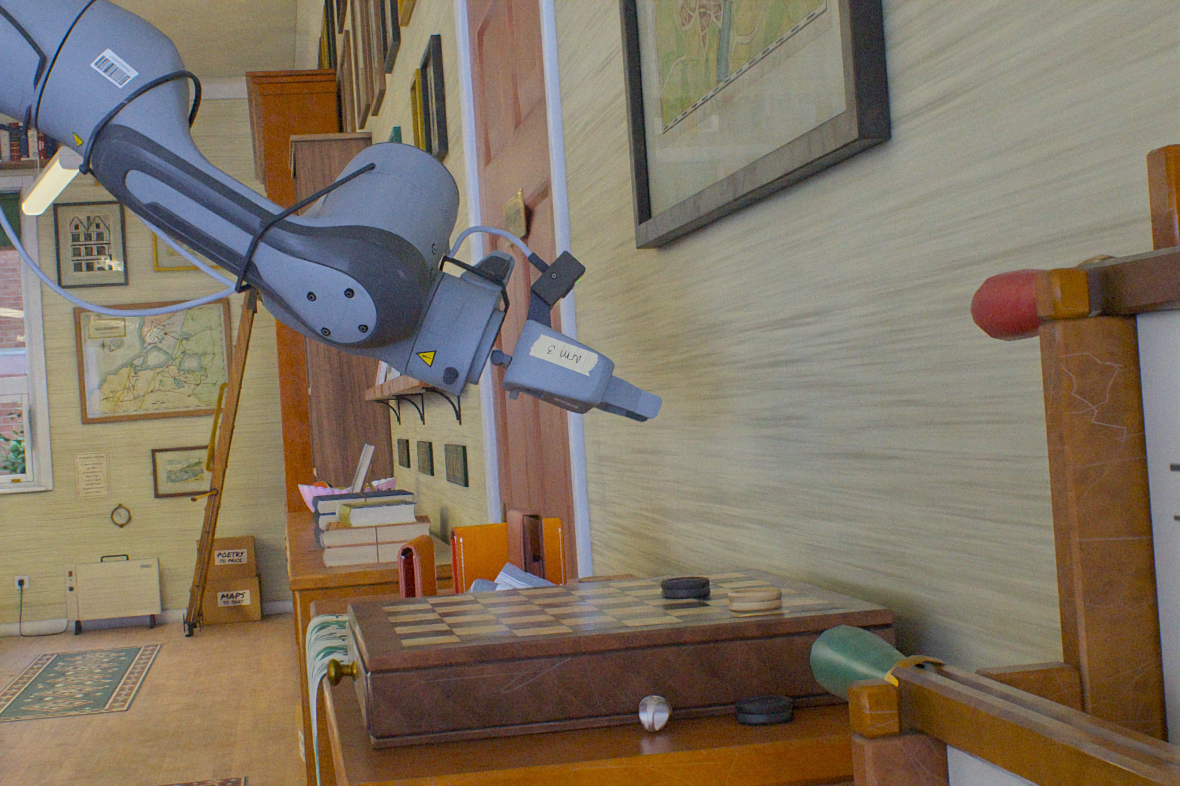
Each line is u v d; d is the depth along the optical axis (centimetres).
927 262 105.8
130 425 1188.4
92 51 131.1
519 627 107.4
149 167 128.7
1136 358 64.3
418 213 133.1
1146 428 63.4
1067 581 64.4
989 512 98.9
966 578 102.9
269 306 141.9
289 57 1145.6
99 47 131.3
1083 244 85.4
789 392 136.0
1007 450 95.9
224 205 128.2
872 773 62.2
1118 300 63.3
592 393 134.9
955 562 104.4
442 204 136.4
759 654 103.2
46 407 1178.3
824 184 124.3
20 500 1175.2
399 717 99.7
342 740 103.2
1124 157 80.8
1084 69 84.1
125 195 130.8
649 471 189.8
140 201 130.8
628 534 203.8
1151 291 60.9
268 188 822.9
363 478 510.7
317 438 621.3
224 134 1204.7
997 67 94.0
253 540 1169.0
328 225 129.1
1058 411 64.2
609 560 216.9
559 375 135.0
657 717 99.5
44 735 767.0
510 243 286.2
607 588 126.5
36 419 1178.6
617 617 109.1
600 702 101.6
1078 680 63.5
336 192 134.4
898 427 112.6
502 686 100.7
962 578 103.5
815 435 130.1
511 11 276.9
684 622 104.7
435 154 378.9
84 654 1040.5
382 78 541.1
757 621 103.4
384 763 95.5
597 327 214.8
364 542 364.7
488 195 313.1
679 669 102.4
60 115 132.2
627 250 193.9
